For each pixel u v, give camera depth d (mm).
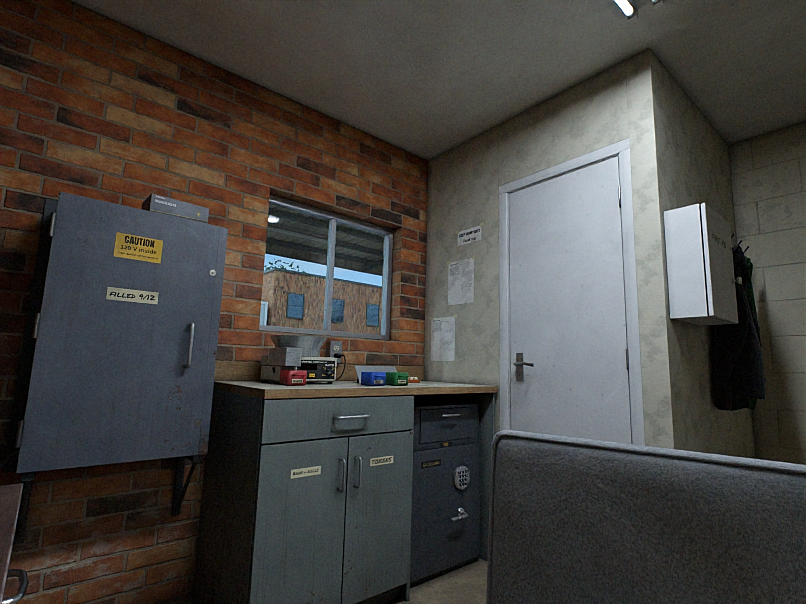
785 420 2339
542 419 2115
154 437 1556
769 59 1955
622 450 586
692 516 516
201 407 1667
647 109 1880
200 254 1718
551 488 618
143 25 1862
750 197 2574
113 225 1536
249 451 1522
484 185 2571
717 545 498
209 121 2055
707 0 1656
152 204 1671
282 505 1484
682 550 519
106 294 1503
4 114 1577
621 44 1891
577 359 2011
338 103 2380
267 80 2203
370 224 2745
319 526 1565
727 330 1989
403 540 1803
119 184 1791
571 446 625
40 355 1375
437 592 1889
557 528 600
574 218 2107
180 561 1805
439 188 2883
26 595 1495
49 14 1692
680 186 2002
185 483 1718
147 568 1728
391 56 2006
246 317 2081
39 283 1591
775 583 464
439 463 2080
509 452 671
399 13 1759
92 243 1491
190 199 1966
